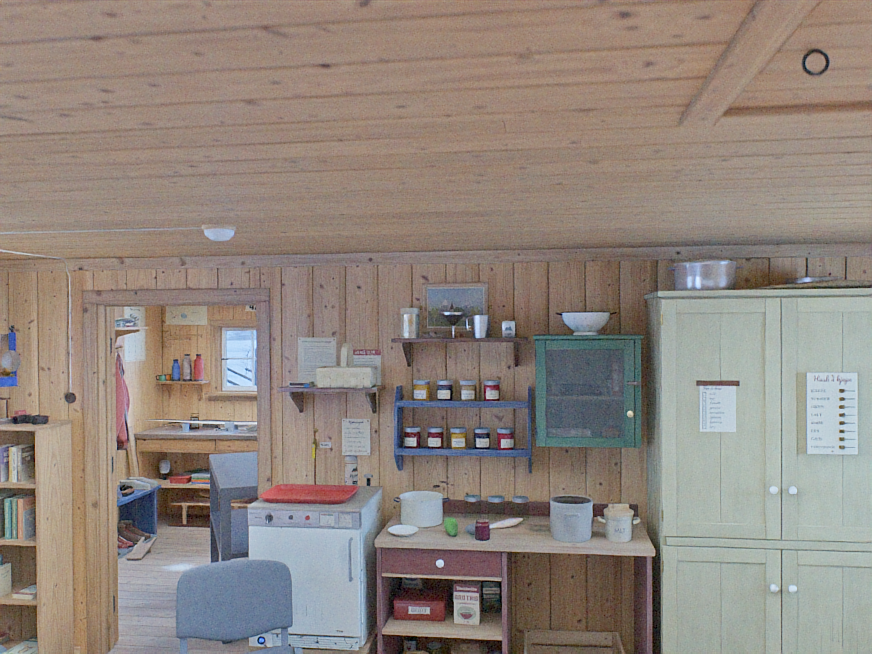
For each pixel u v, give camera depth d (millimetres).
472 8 901
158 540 6591
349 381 3856
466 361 3979
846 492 3280
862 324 3263
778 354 3305
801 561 3303
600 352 3568
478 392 3977
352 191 2157
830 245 3705
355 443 4060
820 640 3302
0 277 4343
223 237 2870
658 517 3465
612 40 1006
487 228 3026
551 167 1833
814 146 1632
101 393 4293
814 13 919
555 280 3910
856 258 3708
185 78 1149
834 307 3272
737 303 3327
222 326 7421
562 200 2335
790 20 906
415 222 2828
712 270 3443
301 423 4107
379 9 902
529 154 1690
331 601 3474
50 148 1601
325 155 1684
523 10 912
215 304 4233
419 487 4021
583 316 3615
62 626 4186
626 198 2306
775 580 3318
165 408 7513
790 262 3751
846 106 1308
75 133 1474
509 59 1075
